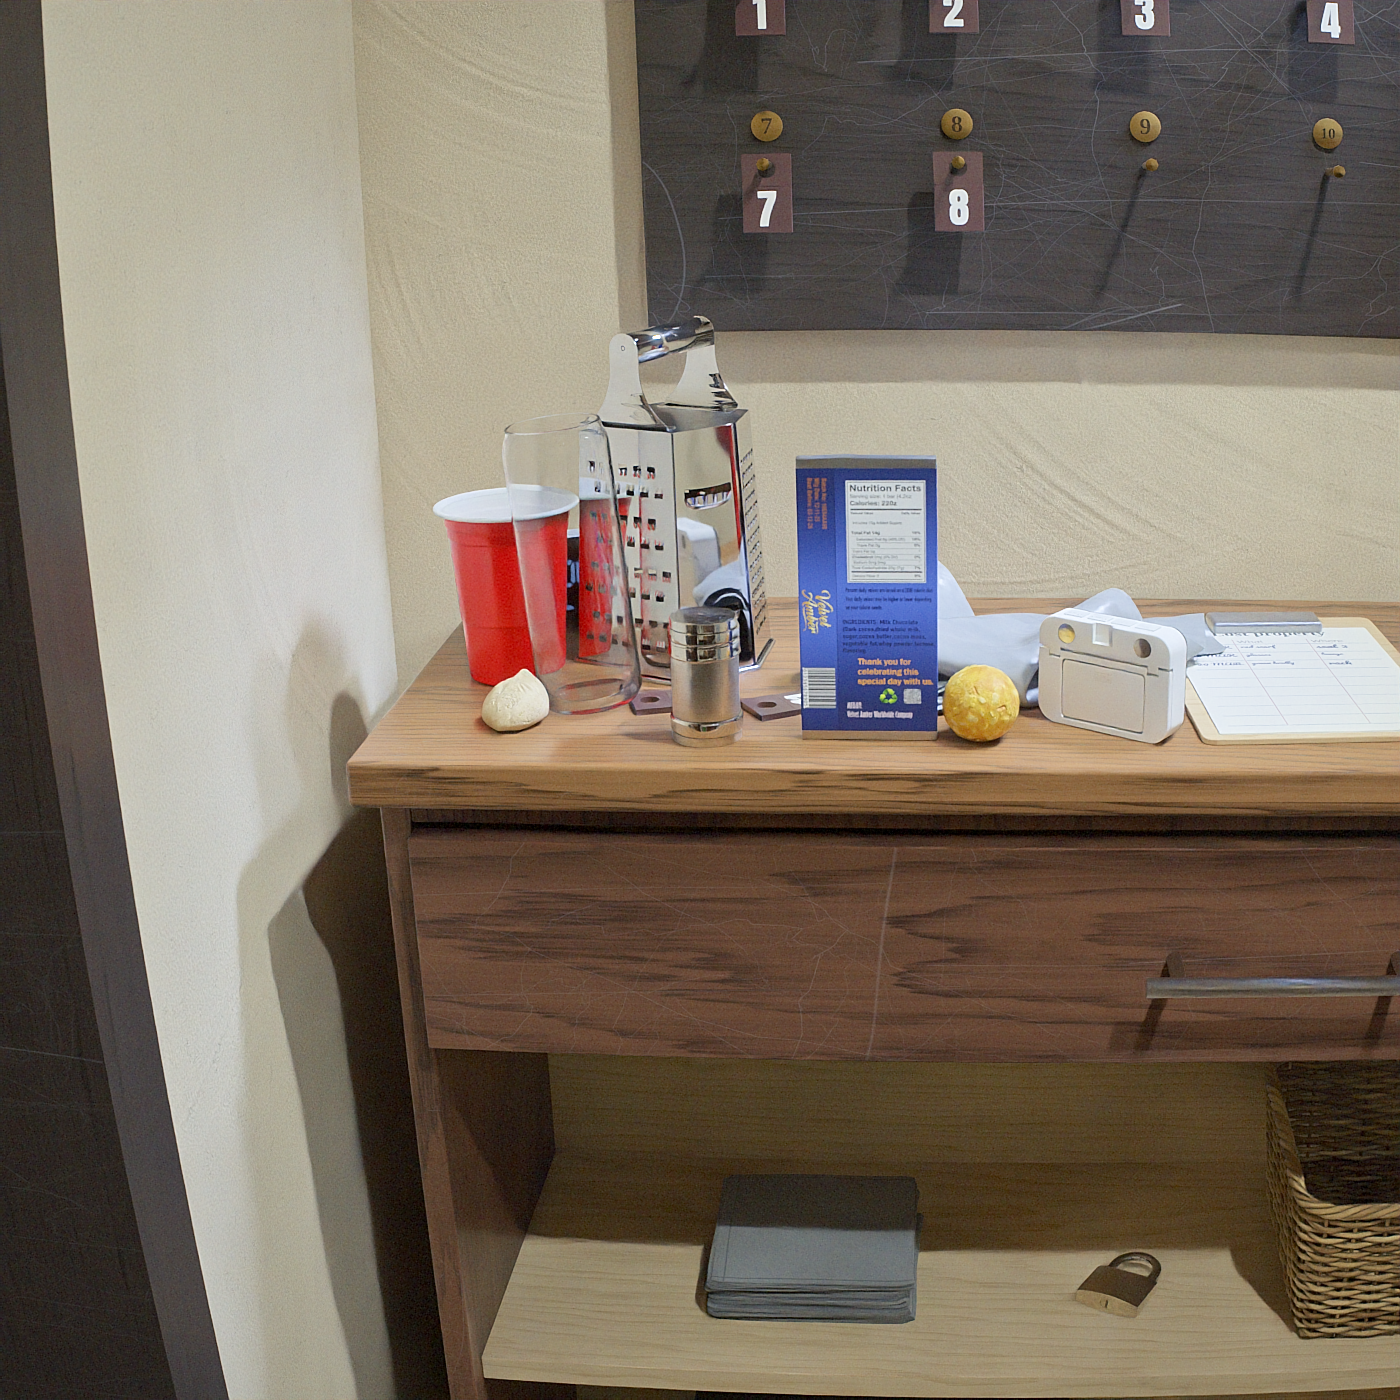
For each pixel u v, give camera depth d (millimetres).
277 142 1232
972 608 1431
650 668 1297
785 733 1195
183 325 1090
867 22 1315
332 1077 1377
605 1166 1630
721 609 1179
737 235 1378
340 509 1393
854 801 1143
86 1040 985
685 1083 1618
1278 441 1394
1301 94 1289
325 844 1366
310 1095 1327
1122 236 1342
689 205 1375
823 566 1146
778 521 1464
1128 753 1139
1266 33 1278
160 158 1043
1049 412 1410
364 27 1377
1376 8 1260
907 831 1485
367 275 1440
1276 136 1302
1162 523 1426
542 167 1397
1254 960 1153
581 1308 1438
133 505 1029
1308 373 1374
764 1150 1631
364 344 1441
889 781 1136
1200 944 1154
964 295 1372
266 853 1245
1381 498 1397
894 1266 1410
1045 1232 1503
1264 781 1107
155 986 1062
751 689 1276
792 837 1178
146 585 1049
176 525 1090
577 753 1176
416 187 1413
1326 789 1103
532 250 1419
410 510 1498
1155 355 1386
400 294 1442
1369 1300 1313
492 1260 1423
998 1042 1192
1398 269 1321
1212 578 1435
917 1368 1349
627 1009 1216
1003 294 1368
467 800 1174
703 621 1191
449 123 1394
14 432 883
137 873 1039
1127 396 1399
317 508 1342
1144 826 1157
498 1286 1441
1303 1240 1313
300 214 1285
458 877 1201
